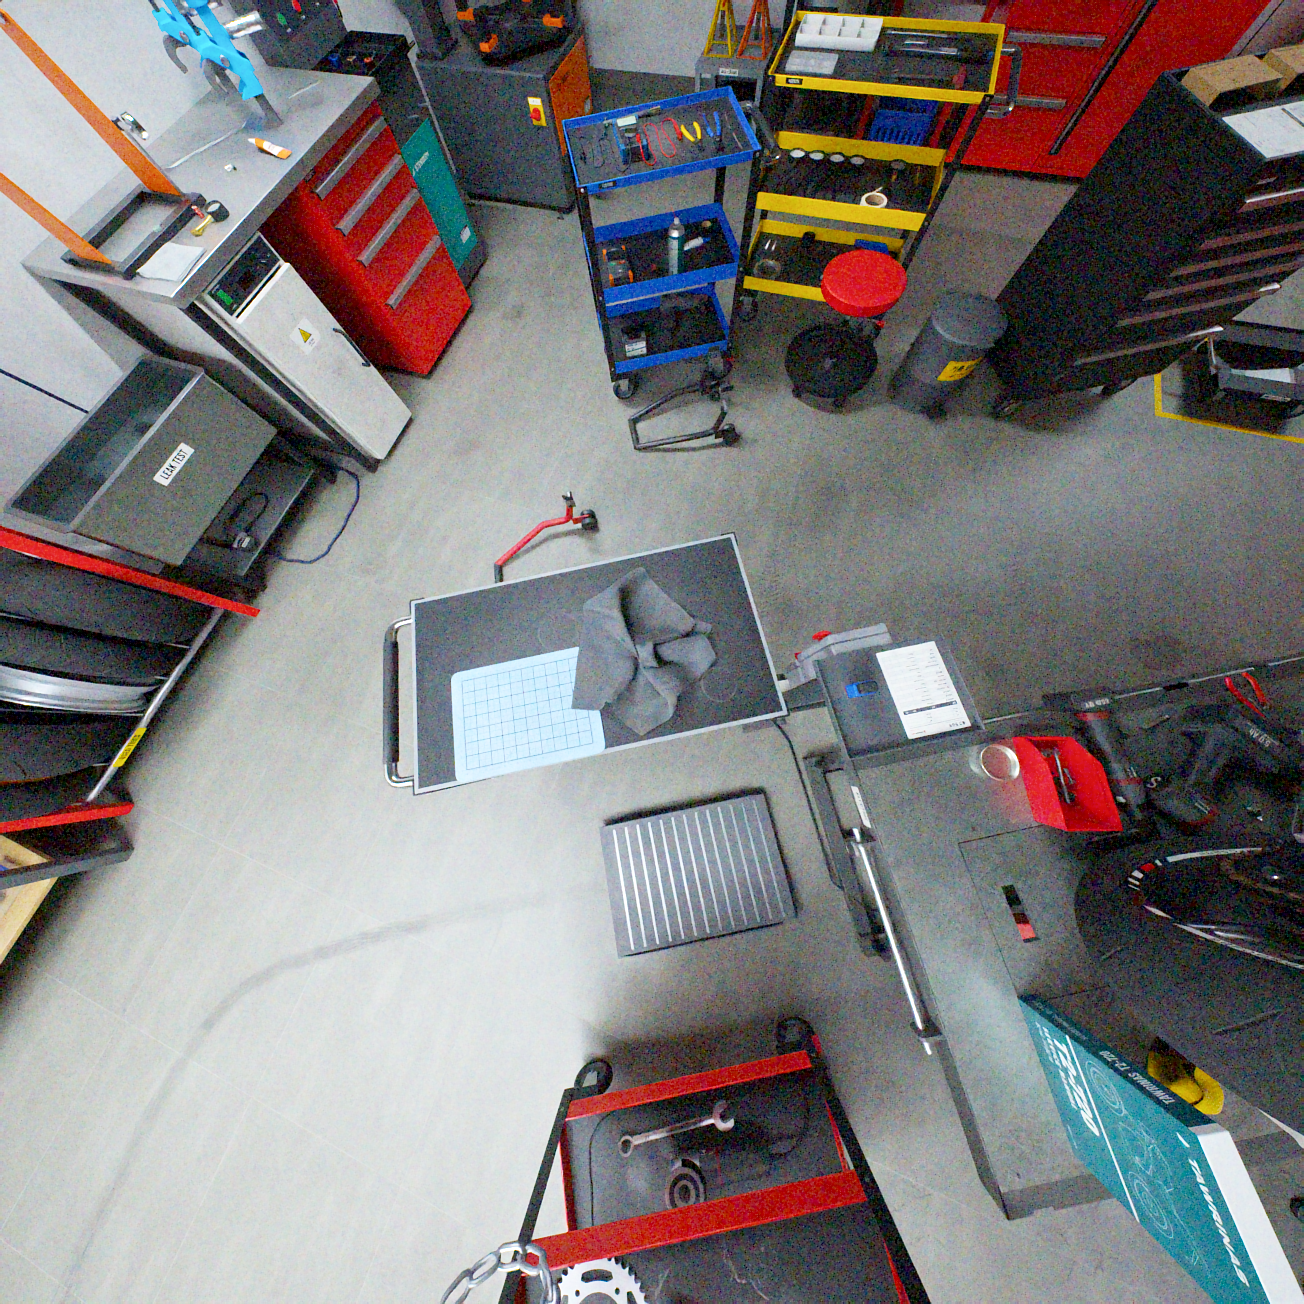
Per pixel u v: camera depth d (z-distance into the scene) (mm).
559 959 1379
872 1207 741
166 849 1564
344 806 1573
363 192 1638
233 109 1519
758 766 1527
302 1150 1267
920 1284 634
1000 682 1566
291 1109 1300
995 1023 734
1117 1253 1100
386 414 1975
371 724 1664
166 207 1349
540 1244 797
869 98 2489
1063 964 754
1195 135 1118
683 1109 1092
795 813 1471
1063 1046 658
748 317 2185
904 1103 1217
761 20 2537
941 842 825
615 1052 1294
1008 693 1552
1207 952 483
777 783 1505
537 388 2161
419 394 2199
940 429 1931
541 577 873
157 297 1232
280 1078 1326
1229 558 1659
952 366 1707
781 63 1425
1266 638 1557
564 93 2204
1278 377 1856
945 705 649
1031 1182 670
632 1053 1291
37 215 1140
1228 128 1063
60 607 1254
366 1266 1180
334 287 1821
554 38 2050
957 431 1922
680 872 1398
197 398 1470
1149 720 871
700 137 1308
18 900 1354
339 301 1892
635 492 1927
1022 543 1733
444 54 2128
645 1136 1073
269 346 1455
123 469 1342
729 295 2285
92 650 1328
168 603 1473
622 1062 1286
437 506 1970
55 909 1522
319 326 1587
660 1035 1301
